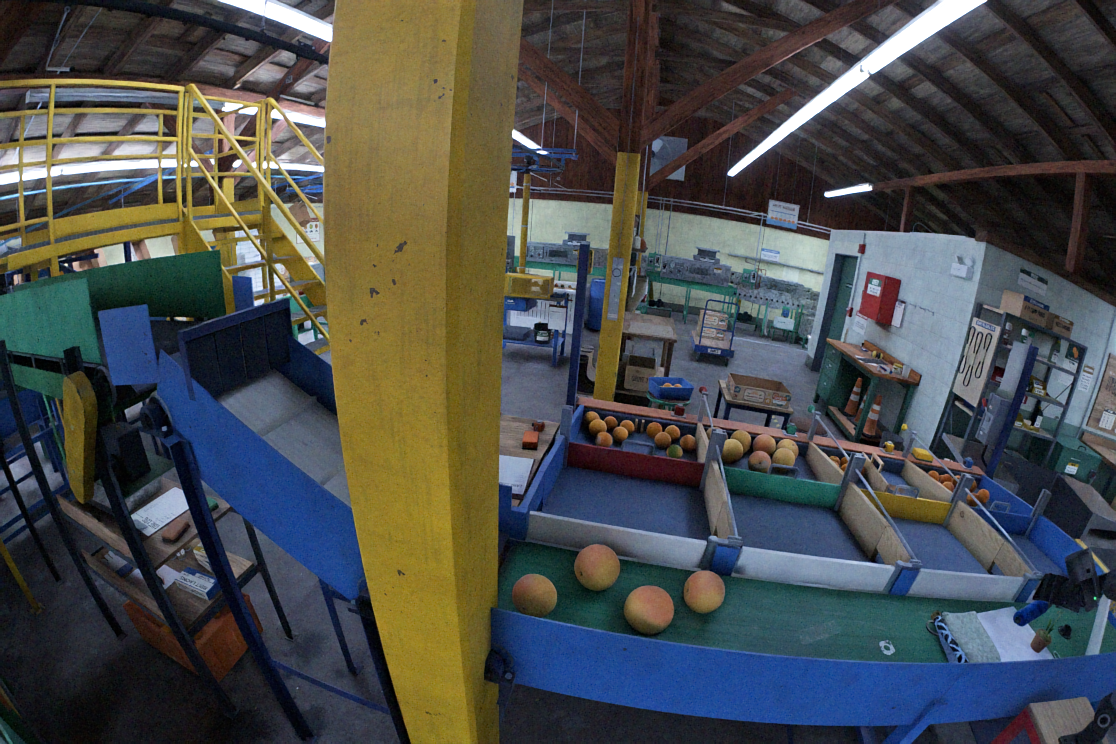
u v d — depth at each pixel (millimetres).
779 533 1400
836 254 6275
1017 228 4392
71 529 2189
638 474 1717
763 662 789
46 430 1923
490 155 496
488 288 586
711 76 6674
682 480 1687
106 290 1288
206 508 977
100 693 1309
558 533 1198
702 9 3825
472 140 439
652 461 1682
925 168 5112
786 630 958
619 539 1164
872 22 2844
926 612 974
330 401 1185
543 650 894
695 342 6793
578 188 10183
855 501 1441
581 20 4845
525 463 1926
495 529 821
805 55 4358
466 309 526
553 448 1571
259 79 4158
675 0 4426
